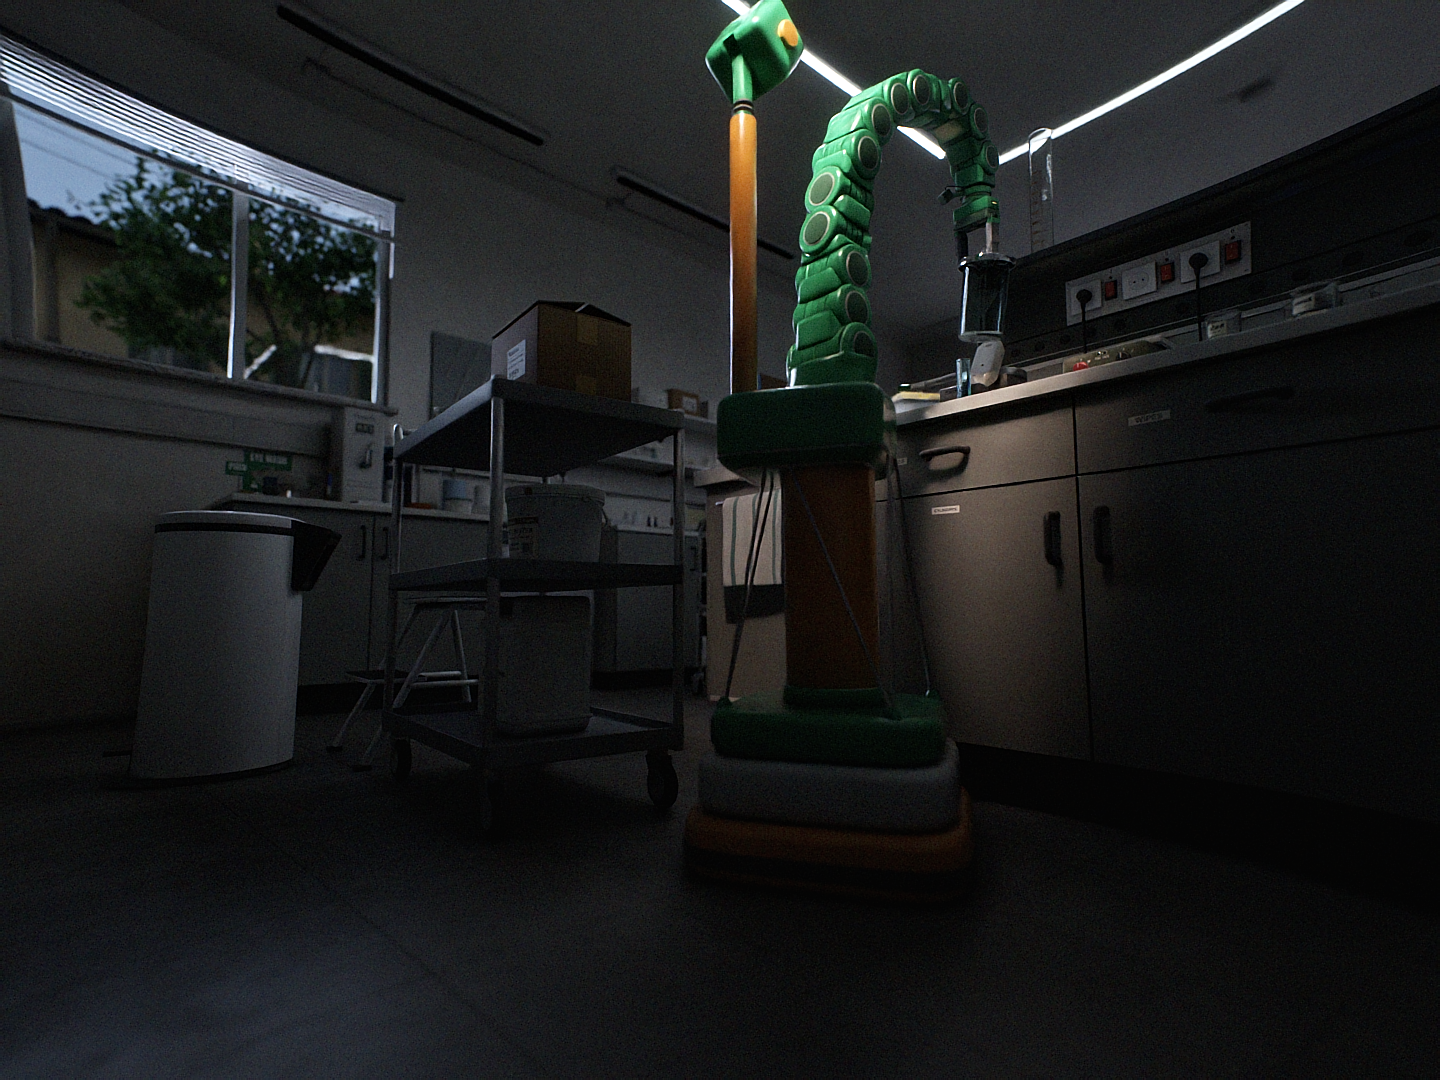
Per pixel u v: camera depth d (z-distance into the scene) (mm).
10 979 1035
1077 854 1362
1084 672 1536
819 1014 819
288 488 3441
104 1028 882
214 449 3614
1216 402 1365
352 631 3337
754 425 1366
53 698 3226
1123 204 5002
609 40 3559
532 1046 765
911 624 1832
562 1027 797
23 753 2625
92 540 3321
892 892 1110
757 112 4049
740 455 1374
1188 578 1414
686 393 5231
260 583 2087
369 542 3411
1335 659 1268
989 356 1894
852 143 1498
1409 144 1937
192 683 1996
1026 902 1135
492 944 992
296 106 3984
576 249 5030
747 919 1065
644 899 1139
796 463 1363
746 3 2798
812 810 1173
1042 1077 729
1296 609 1303
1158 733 1435
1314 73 4040
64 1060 844
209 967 972
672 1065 731
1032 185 2529
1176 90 4001
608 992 866
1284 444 1328
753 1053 749
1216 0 3529
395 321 4211
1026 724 1615
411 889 1192
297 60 3758
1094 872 1271
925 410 1808
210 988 922
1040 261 2337
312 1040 798
